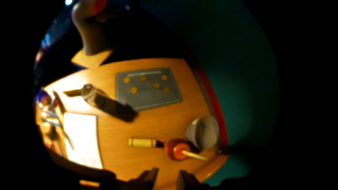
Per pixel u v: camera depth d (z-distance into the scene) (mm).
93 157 144
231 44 172
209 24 228
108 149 181
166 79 338
